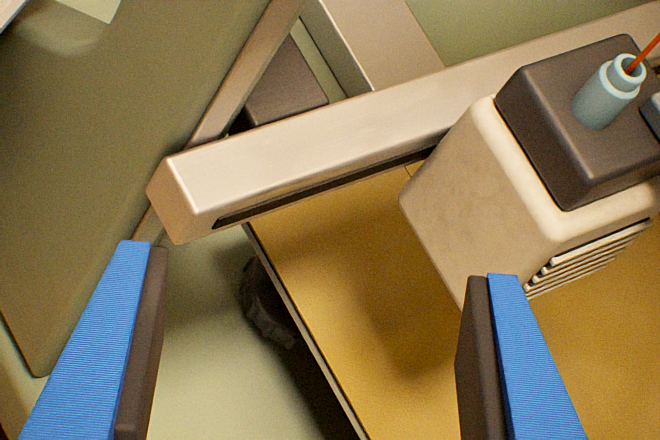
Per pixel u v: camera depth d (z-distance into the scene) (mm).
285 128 497
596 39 560
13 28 540
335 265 621
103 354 161
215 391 634
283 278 611
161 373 629
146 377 163
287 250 617
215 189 479
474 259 517
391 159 515
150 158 491
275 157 491
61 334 583
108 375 158
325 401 648
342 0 722
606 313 656
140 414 159
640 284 668
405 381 609
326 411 647
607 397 637
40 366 603
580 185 477
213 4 439
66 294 564
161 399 624
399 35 724
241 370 642
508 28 774
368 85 706
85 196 532
